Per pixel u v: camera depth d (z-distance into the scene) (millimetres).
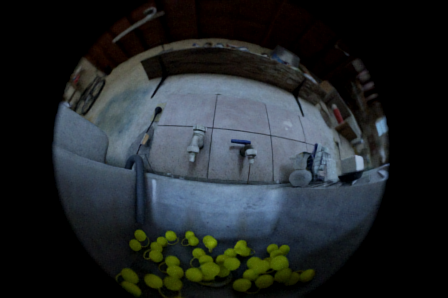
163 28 461
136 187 207
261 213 276
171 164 342
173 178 310
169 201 270
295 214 192
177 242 168
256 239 215
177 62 411
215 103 432
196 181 316
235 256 133
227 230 247
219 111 419
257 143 391
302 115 492
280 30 476
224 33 843
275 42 806
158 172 328
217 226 252
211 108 421
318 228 95
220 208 280
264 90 513
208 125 396
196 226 245
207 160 357
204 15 400
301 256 76
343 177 103
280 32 522
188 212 264
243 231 247
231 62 429
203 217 262
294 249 111
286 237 170
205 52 363
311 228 114
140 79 507
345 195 66
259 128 411
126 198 157
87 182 50
